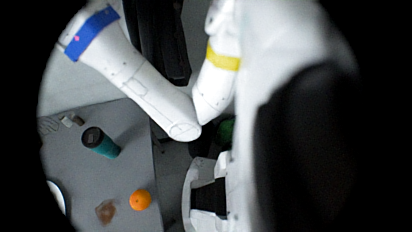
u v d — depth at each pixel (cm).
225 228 28.2
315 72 7.0
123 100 76.7
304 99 5.9
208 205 55.1
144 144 65.1
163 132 126.0
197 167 96.5
